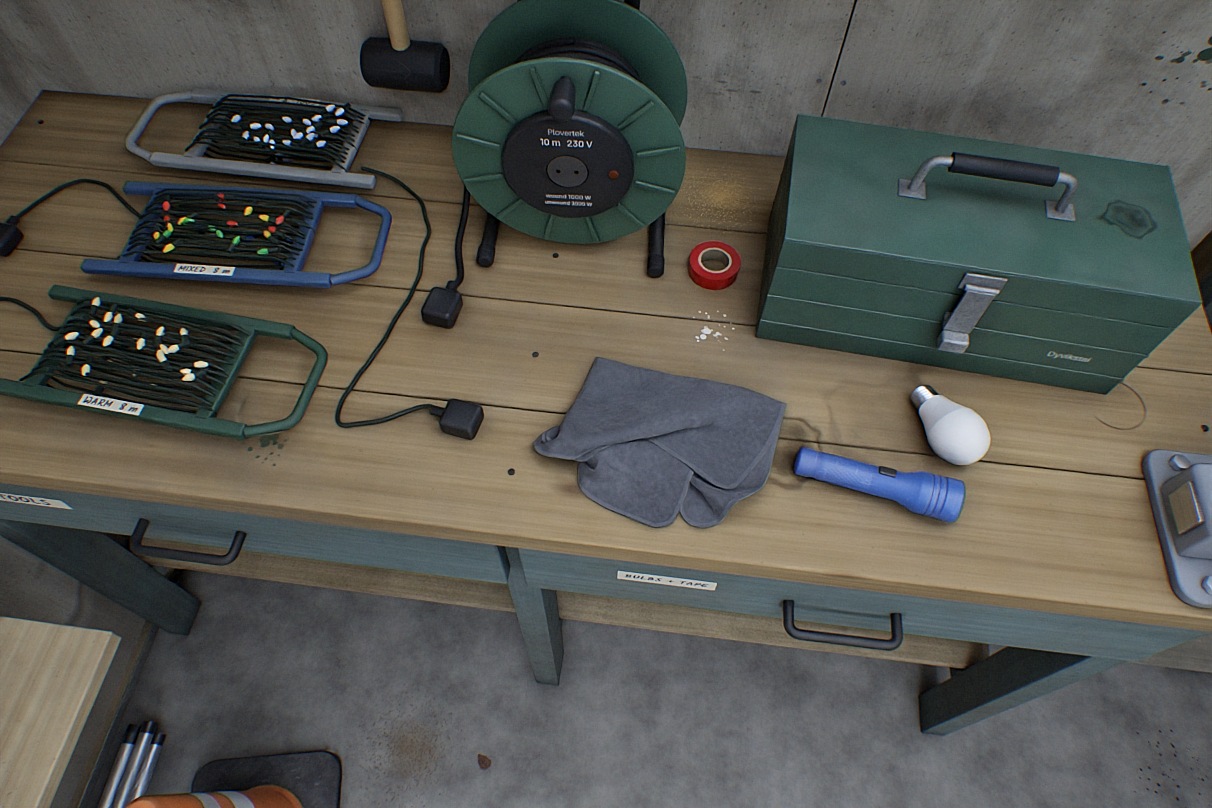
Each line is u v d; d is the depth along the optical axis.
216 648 1.596
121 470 0.832
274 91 1.103
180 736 1.510
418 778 1.477
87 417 0.865
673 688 1.565
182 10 1.009
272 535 0.921
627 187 0.865
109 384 0.887
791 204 0.807
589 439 0.809
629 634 1.619
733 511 0.814
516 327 0.932
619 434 0.813
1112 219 0.801
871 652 1.372
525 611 1.140
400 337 0.923
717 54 0.970
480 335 0.926
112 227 1.008
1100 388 0.883
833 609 0.896
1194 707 1.552
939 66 0.946
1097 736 1.524
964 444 0.799
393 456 0.844
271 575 1.434
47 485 0.850
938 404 0.836
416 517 0.808
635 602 1.414
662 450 0.826
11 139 1.092
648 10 0.932
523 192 0.882
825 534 0.802
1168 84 0.927
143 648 1.571
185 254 0.968
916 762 1.498
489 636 1.614
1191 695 1.564
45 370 0.852
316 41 1.024
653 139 0.821
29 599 1.237
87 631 0.983
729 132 1.067
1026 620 0.849
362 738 1.512
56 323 0.930
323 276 0.921
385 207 1.030
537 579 0.936
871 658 1.597
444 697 1.552
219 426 0.818
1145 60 0.905
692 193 1.047
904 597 0.835
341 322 0.934
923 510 0.789
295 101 1.079
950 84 0.964
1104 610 0.776
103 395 0.868
